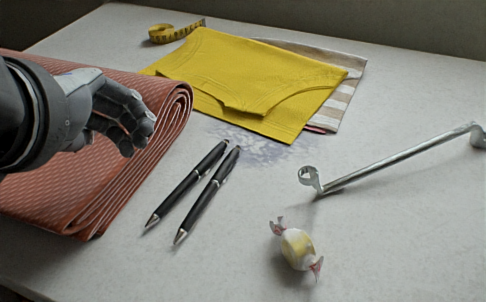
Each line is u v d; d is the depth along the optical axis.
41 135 0.228
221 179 0.420
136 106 0.350
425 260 0.350
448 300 0.323
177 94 0.465
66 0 1.044
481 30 0.682
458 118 0.490
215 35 0.644
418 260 0.350
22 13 1.146
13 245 0.379
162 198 0.415
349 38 0.787
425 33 0.722
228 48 0.614
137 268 0.356
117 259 0.363
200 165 0.431
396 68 0.578
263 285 0.339
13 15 1.168
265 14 0.832
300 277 0.343
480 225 0.374
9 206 0.352
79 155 0.410
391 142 0.463
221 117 0.506
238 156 0.456
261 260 0.357
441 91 0.533
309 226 0.381
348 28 0.776
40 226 0.338
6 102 0.204
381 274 0.342
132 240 0.378
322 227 0.380
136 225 0.391
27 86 0.222
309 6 0.782
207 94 0.536
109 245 0.375
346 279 0.340
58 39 0.688
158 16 0.740
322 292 0.332
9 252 0.374
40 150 0.231
